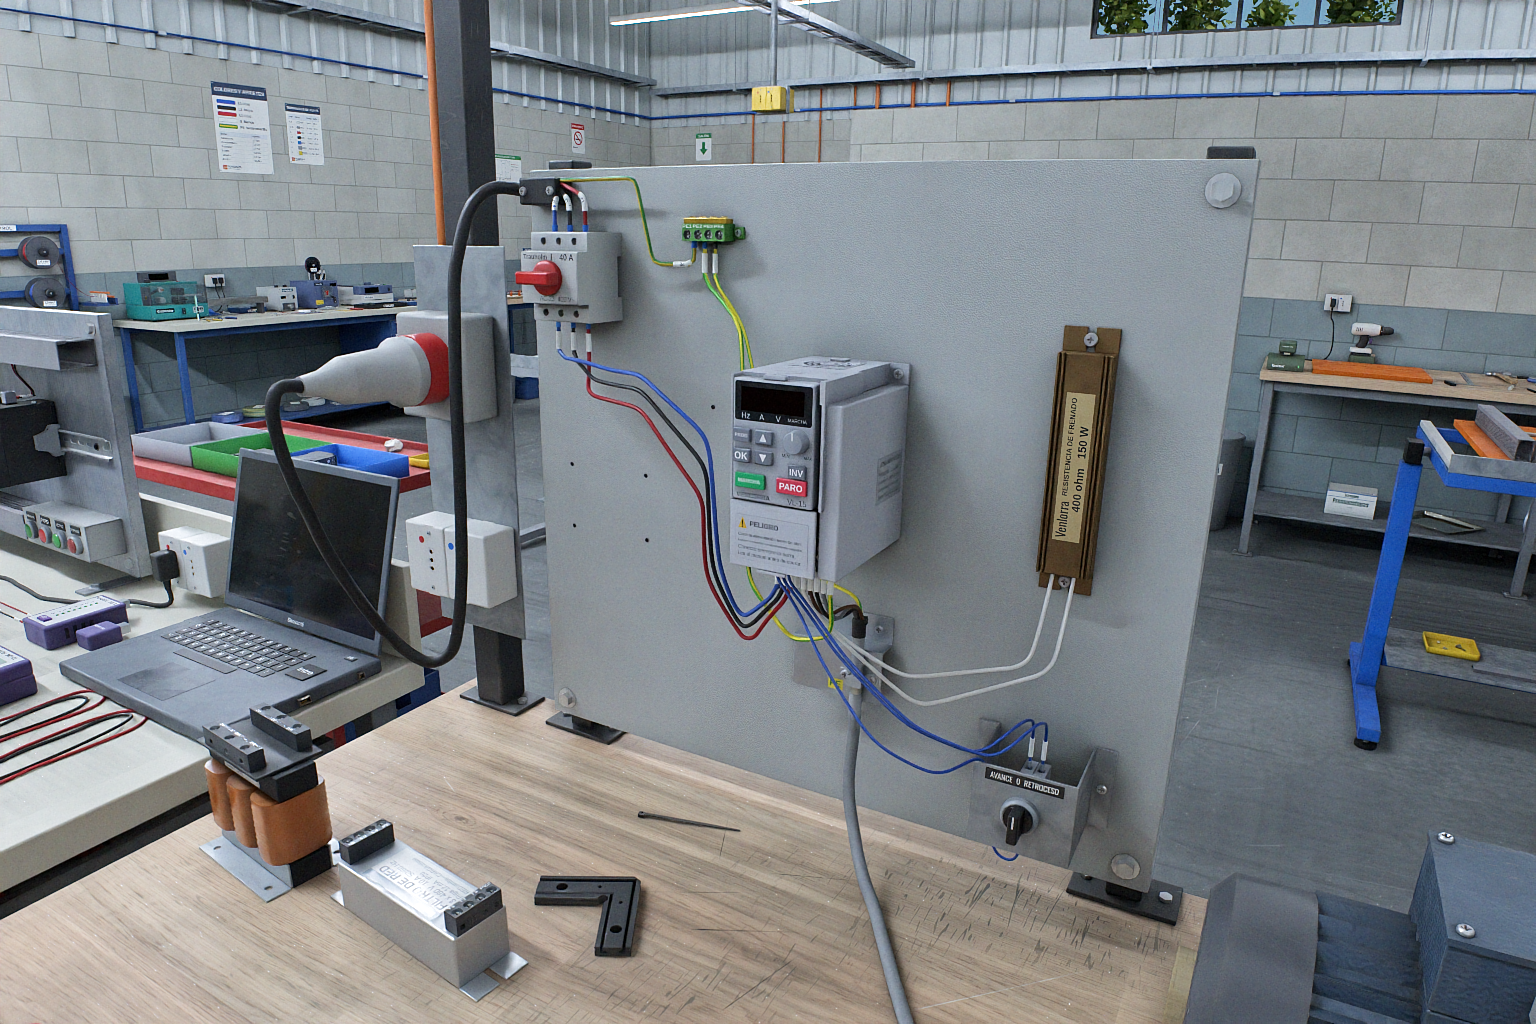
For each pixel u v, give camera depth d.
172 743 1.007
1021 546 0.742
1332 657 3.449
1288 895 0.533
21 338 1.343
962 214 0.702
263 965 0.701
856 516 0.699
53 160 5.490
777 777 0.915
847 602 0.830
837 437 0.656
